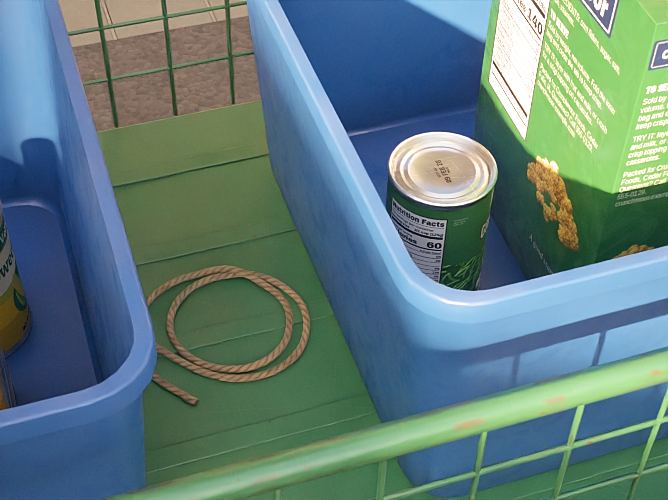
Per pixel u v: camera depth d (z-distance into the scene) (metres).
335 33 0.891
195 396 0.777
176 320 0.822
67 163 0.757
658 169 0.681
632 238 0.722
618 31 0.636
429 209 0.747
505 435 0.674
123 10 1.617
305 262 0.863
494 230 0.884
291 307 0.830
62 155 0.788
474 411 0.519
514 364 0.613
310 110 0.663
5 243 0.745
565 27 0.698
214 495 0.490
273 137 0.870
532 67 0.757
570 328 0.603
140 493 0.488
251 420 0.764
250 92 1.495
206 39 1.573
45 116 0.837
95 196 0.606
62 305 0.825
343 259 0.729
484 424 0.519
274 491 0.514
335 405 0.771
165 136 0.959
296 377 0.789
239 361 0.798
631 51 0.627
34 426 0.502
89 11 1.614
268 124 0.876
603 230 0.708
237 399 0.775
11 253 0.760
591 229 0.721
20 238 0.870
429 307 0.556
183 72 1.522
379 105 0.952
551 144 0.753
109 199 0.592
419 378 0.626
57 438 0.527
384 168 0.930
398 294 0.604
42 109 0.835
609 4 0.640
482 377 0.612
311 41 0.889
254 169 0.933
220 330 0.814
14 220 0.883
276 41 0.707
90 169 0.608
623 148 0.659
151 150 0.947
